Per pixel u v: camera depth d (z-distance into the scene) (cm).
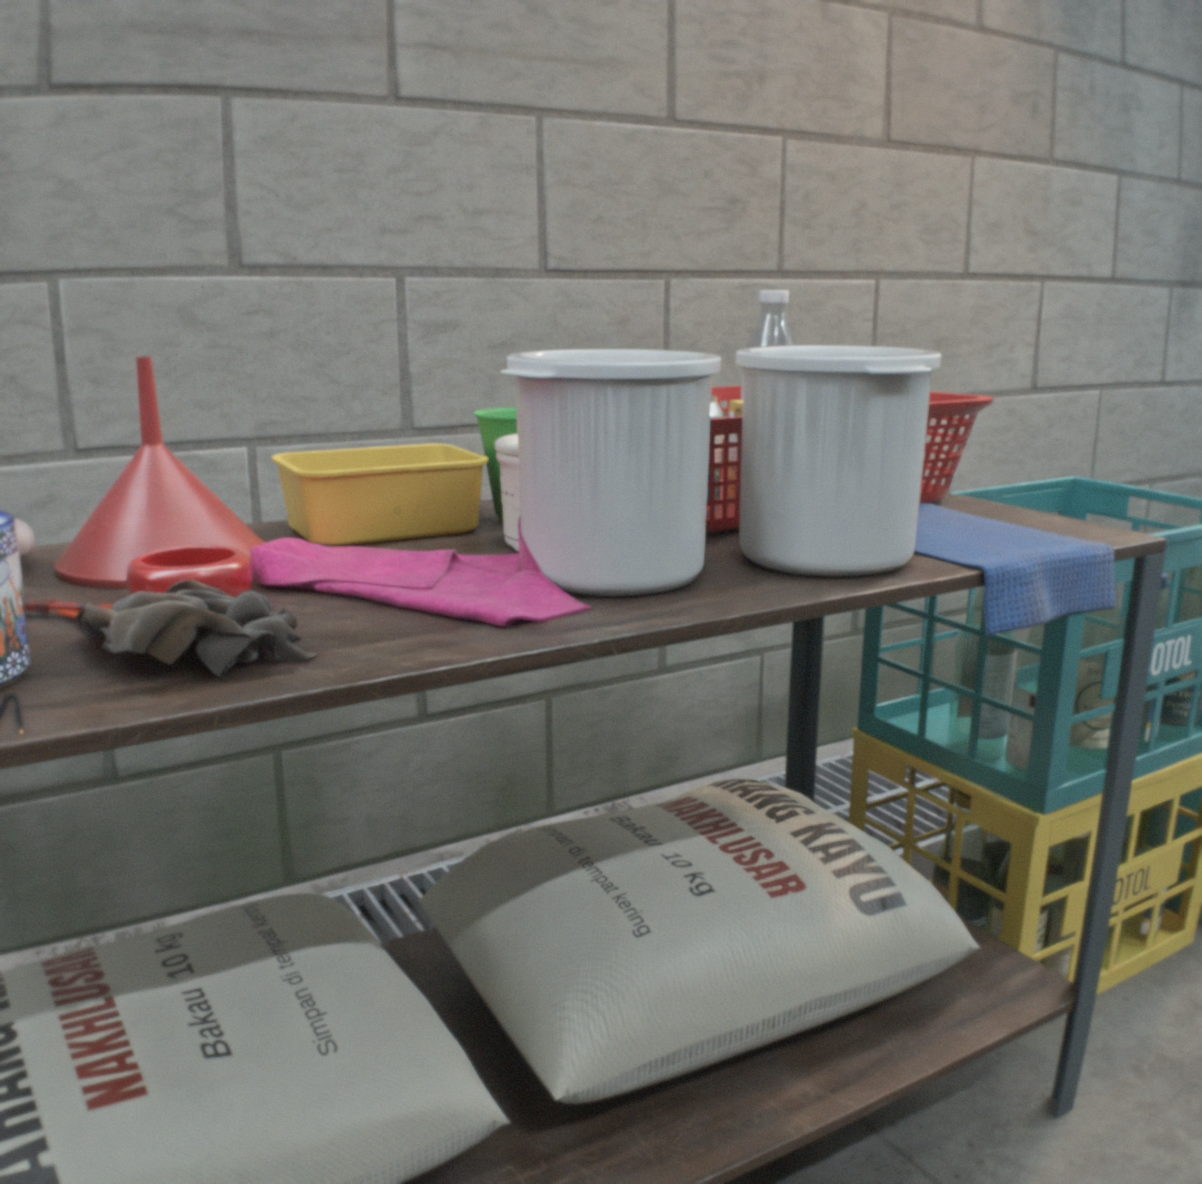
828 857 114.7
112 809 154.0
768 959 103.6
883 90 192.6
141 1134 77.3
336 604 82.0
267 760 163.9
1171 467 261.7
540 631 75.8
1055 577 96.1
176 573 78.7
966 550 97.4
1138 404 249.5
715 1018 101.0
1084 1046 120.2
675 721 202.4
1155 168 234.7
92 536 88.2
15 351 134.8
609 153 169.1
